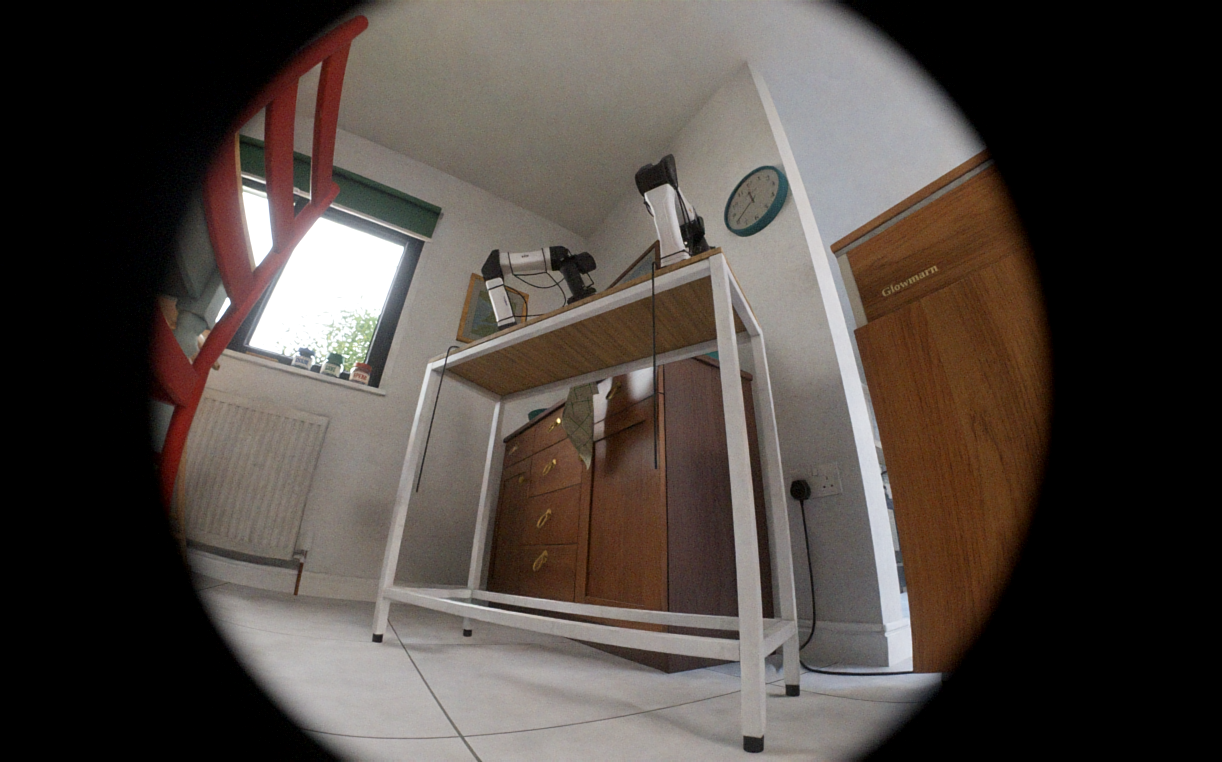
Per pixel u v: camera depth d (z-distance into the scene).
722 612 0.934
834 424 1.049
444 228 2.401
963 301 0.474
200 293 0.662
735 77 1.880
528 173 2.549
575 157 2.431
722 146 1.835
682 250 0.946
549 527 1.419
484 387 1.334
